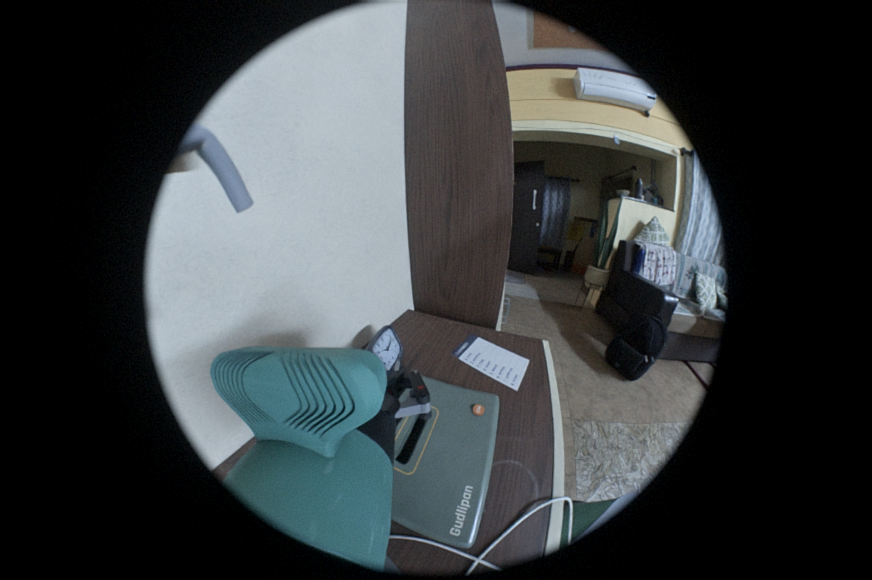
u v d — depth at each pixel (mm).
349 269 293
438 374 278
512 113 1053
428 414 106
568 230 2648
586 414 458
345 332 300
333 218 238
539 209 2049
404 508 66
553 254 2746
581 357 801
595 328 1044
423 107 280
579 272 2589
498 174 289
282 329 179
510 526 52
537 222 2142
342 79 138
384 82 212
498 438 157
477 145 279
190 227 55
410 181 385
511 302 1636
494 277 384
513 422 176
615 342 663
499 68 166
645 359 440
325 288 248
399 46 178
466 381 259
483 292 413
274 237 155
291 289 191
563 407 536
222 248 94
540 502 67
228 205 90
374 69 173
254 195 115
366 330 358
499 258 361
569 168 2154
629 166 1133
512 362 289
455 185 340
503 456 132
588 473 227
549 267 3023
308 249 208
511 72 798
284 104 93
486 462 107
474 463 107
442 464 109
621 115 506
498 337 370
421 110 286
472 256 391
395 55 189
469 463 108
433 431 146
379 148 283
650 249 684
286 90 83
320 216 214
